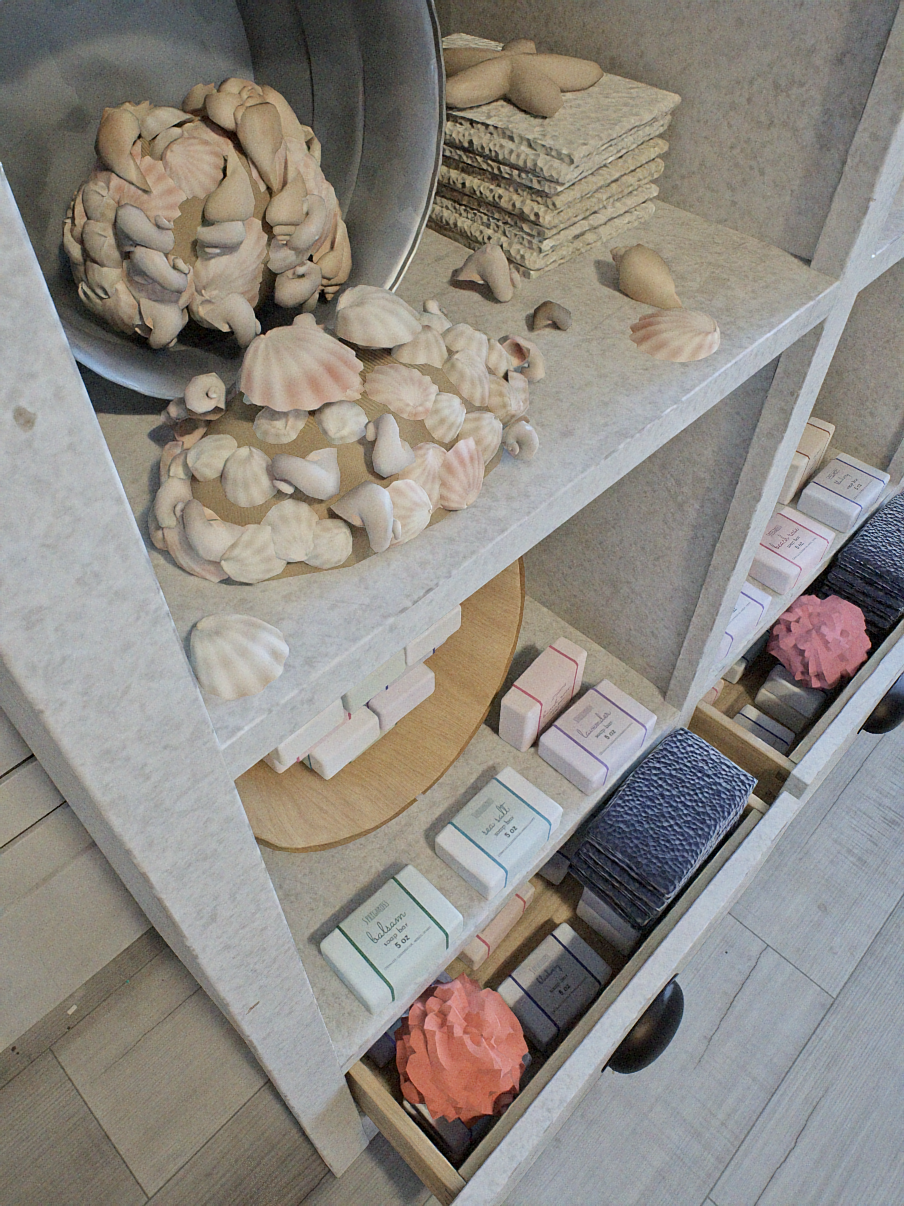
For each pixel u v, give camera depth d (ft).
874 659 2.844
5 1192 2.590
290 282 1.284
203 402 1.050
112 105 1.366
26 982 2.728
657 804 2.316
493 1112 2.081
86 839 2.557
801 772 2.510
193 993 2.959
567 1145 2.675
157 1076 2.794
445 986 2.181
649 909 2.285
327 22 1.329
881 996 2.963
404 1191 2.596
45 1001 2.866
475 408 1.148
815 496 3.062
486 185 1.512
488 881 2.140
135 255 1.146
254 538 1.003
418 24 1.229
